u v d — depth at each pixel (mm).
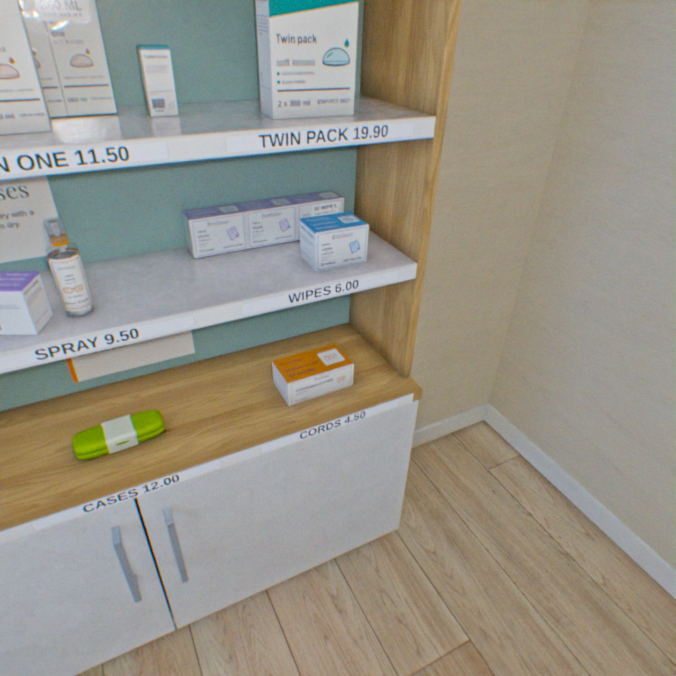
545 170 1353
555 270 1416
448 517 1498
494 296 1529
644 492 1322
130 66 785
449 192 1238
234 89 873
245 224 943
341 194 1080
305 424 968
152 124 692
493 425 1813
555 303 1444
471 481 1615
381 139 771
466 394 1734
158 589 1011
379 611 1259
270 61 698
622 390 1311
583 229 1304
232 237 944
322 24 699
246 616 1240
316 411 999
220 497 955
